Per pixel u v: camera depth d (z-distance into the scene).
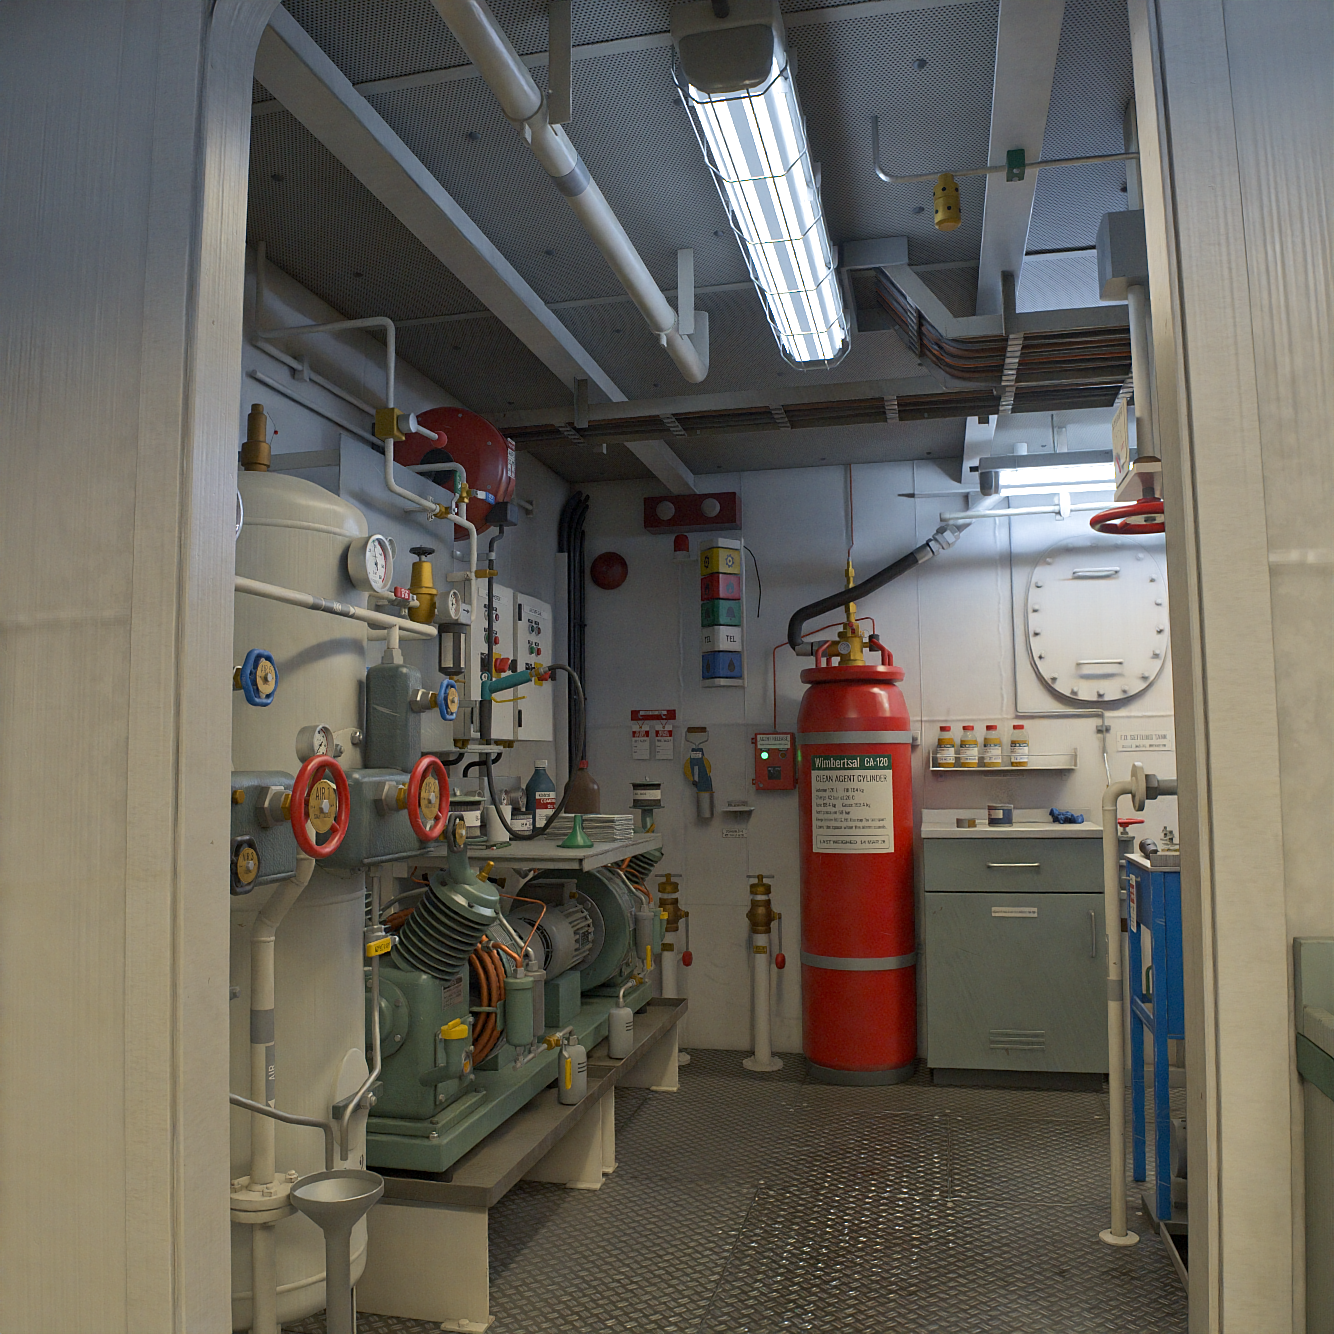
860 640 4.197
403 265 2.642
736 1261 2.537
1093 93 1.952
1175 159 0.895
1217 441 0.872
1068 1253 2.529
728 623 4.407
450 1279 2.256
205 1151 1.080
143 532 1.095
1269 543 0.865
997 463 3.819
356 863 1.798
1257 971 0.837
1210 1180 0.842
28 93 1.186
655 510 4.541
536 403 3.697
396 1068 2.349
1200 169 0.890
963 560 4.382
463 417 2.992
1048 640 4.258
